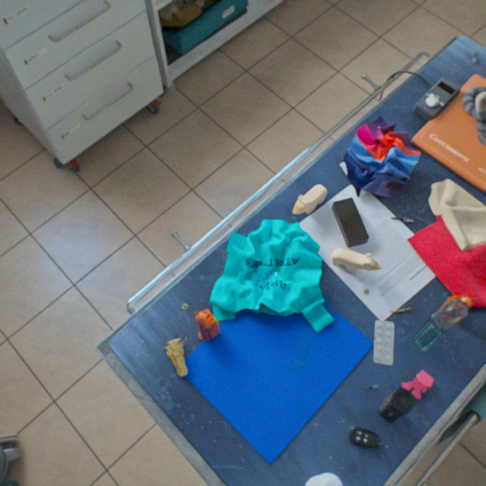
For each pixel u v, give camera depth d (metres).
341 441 1.101
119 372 1.232
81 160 2.341
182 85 2.512
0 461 1.670
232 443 1.105
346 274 1.261
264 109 2.439
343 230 1.284
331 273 1.263
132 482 1.775
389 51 2.574
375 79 2.501
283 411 1.127
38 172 2.319
